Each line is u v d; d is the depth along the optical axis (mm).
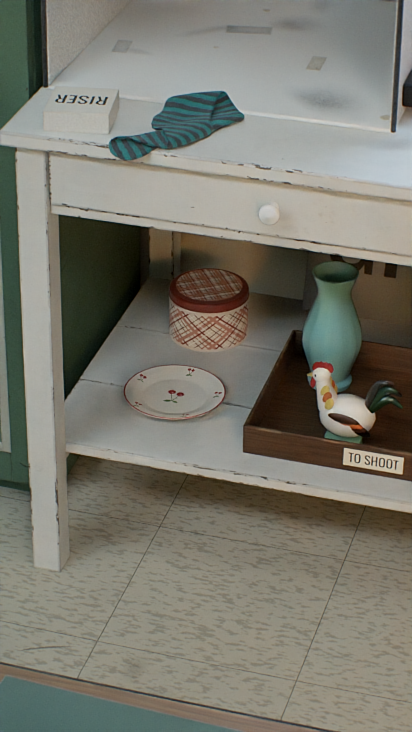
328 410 2808
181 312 3070
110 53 2763
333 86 2665
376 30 2858
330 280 2934
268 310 3208
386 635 2805
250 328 3155
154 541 3003
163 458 2822
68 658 2752
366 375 3021
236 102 2610
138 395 2952
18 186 2594
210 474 2806
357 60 2751
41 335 2710
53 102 2546
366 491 2753
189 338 3084
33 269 2657
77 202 2582
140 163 2497
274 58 2752
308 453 2802
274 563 2957
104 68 2713
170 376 3003
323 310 2907
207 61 2739
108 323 3244
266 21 2883
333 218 2480
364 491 2753
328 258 3174
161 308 3210
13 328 2906
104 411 2931
